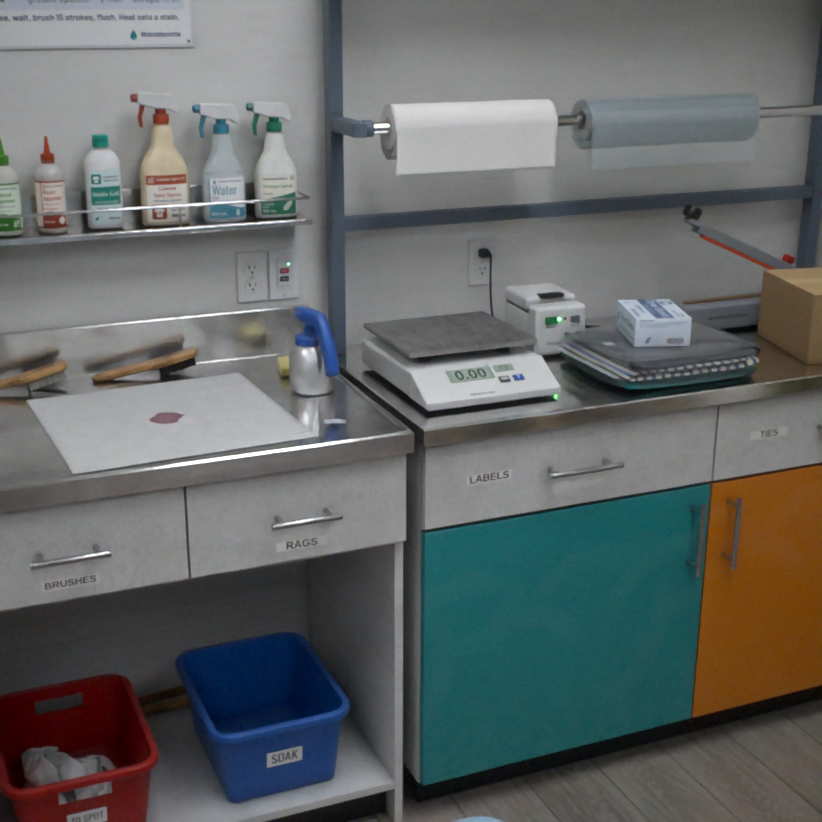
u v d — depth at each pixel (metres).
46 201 2.505
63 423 2.403
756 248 3.057
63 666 2.884
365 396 2.568
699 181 3.196
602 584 2.685
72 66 2.526
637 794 2.788
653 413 2.577
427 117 2.608
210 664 2.828
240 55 2.650
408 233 2.923
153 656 2.966
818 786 2.818
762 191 3.191
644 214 3.161
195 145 2.670
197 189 2.696
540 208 2.955
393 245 2.917
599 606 2.699
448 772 2.673
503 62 2.889
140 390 2.600
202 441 2.311
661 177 3.148
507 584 2.586
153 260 2.708
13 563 2.159
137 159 2.631
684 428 2.645
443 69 2.837
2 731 2.660
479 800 2.765
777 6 3.132
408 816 2.711
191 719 2.871
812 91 3.249
